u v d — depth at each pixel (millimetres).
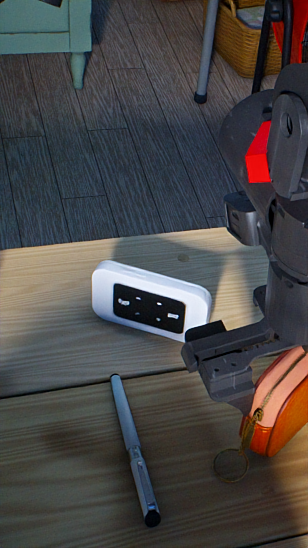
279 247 492
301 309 517
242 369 537
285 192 445
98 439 638
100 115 2172
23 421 636
